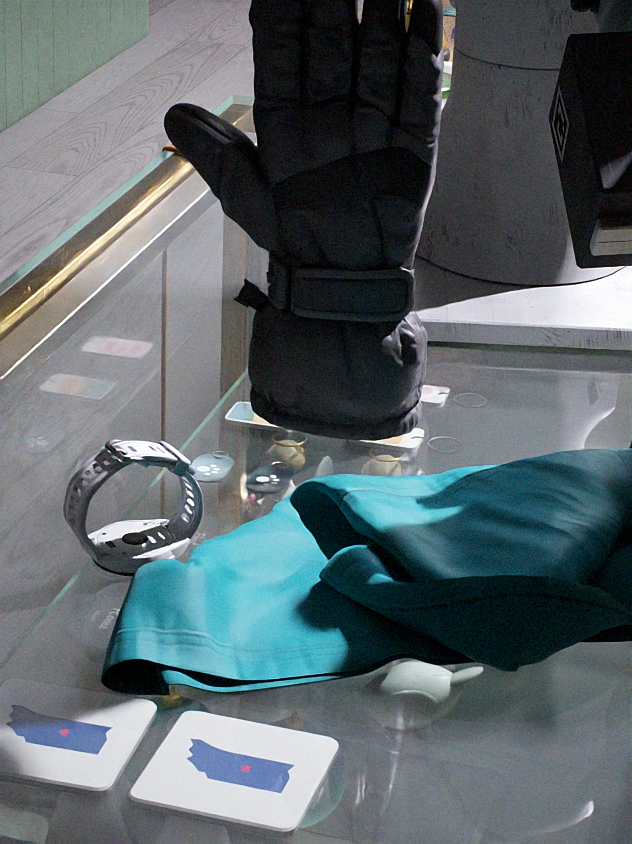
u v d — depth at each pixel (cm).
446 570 102.6
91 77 542.9
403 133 113.1
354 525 106.5
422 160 113.9
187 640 95.7
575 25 133.5
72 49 531.6
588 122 79.7
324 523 109.6
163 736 153.6
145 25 579.8
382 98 112.8
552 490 109.2
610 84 80.6
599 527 106.0
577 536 104.5
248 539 104.9
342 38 112.3
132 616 96.3
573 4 85.8
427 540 105.7
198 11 610.1
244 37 585.0
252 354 120.5
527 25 133.4
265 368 119.8
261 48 113.6
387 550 104.2
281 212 116.7
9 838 118.7
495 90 135.9
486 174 138.0
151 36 582.6
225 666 95.9
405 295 116.9
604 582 104.1
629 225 79.6
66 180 466.7
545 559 101.8
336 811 187.7
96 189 461.8
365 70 112.5
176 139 117.3
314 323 118.1
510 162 137.0
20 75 502.6
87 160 480.2
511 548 103.9
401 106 113.1
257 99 114.9
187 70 552.2
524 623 96.8
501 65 135.2
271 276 118.6
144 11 577.4
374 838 184.2
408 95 112.6
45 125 503.6
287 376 119.0
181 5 615.9
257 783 124.3
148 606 96.7
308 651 98.0
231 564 102.1
